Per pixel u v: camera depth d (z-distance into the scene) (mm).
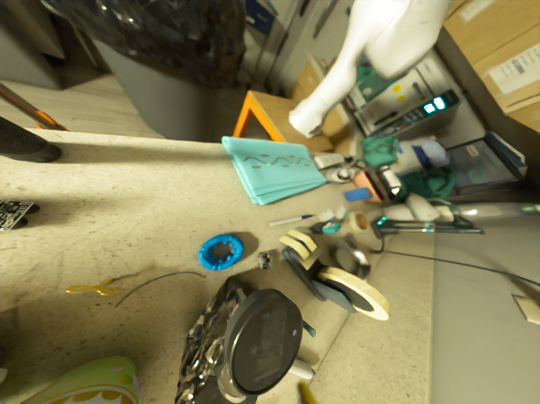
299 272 242
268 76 1996
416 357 198
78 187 143
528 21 516
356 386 186
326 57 1382
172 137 912
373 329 251
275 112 500
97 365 110
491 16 563
